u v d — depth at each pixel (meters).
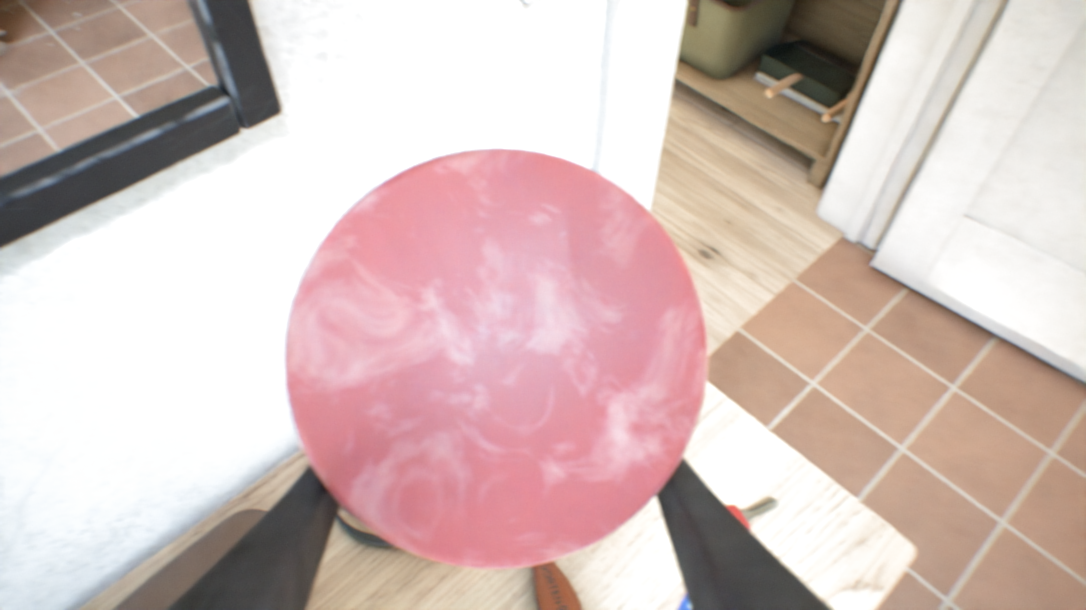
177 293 0.434
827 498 0.568
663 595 0.522
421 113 0.488
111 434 0.461
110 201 0.374
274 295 0.490
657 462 0.127
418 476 0.123
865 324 1.680
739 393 1.563
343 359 0.122
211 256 0.436
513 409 0.125
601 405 0.126
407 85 0.465
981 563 1.363
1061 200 1.414
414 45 0.451
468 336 0.124
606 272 0.127
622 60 0.591
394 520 0.122
